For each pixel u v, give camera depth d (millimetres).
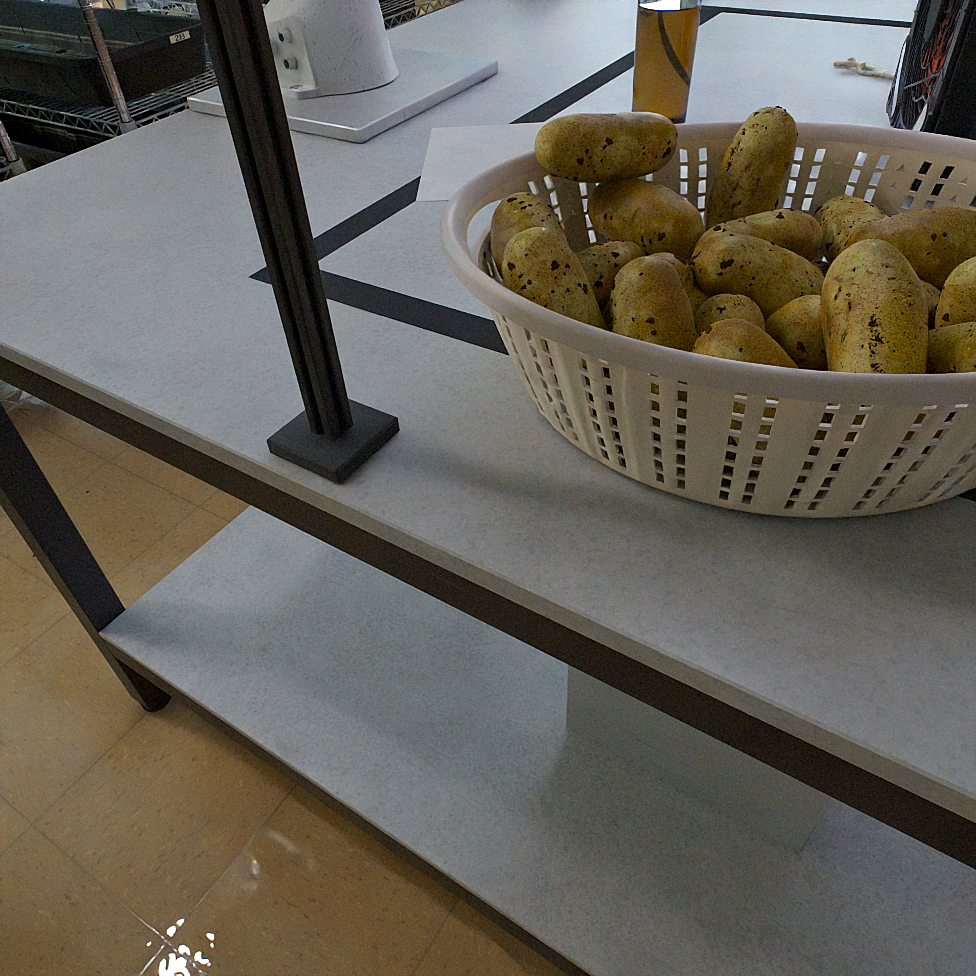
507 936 1013
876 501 397
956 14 629
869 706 336
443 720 986
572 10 1299
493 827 883
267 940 1025
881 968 761
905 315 350
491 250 501
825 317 379
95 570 1080
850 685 344
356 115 908
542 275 403
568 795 905
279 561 1203
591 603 385
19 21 2345
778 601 380
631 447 415
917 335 349
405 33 1248
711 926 796
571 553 410
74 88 1852
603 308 501
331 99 959
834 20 1159
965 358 349
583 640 413
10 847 1136
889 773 325
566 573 400
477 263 467
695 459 395
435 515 437
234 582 1176
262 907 1056
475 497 446
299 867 1092
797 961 769
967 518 413
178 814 1158
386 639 1083
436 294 621
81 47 2252
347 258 676
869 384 320
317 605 1135
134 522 1627
